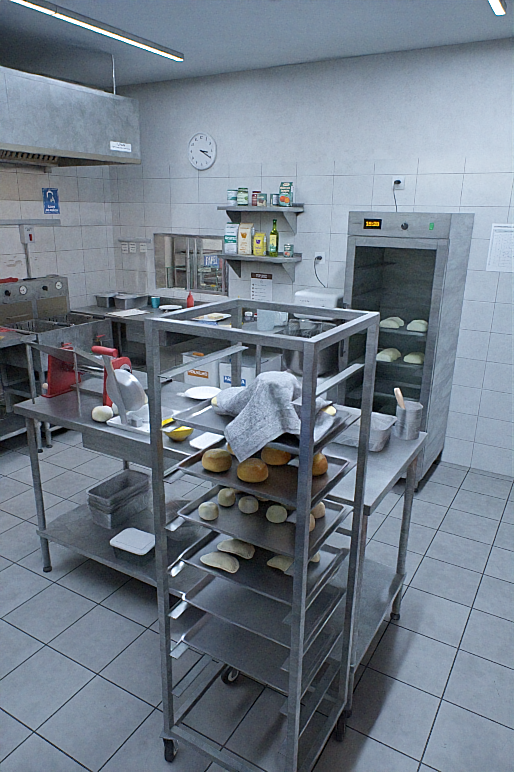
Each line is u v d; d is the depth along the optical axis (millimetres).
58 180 4595
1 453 4157
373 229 3280
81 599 2627
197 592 1762
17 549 3001
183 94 4448
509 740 1958
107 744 1920
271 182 4260
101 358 2562
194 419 1549
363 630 2126
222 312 4779
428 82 3535
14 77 3108
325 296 3796
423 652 2343
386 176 3816
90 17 3029
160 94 4556
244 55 3732
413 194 3757
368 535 3181
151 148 4739
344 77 3787
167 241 5893
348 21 3028
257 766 1853
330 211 4082
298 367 3798
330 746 1926
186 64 3989
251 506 1637
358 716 2042
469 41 3349
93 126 3632
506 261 3570
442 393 3701
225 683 2150
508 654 2340
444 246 3104
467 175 3560
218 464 1556
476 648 2369
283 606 1710
